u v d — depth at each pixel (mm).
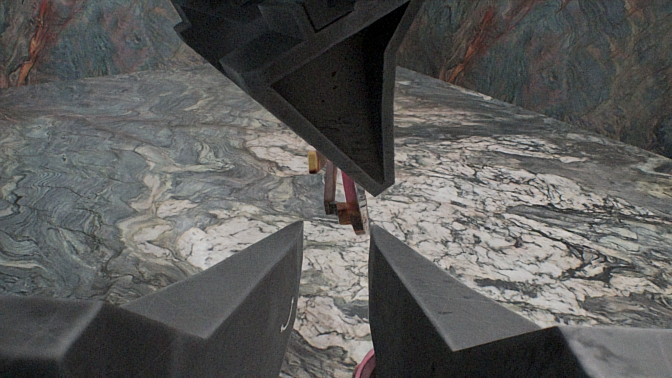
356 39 149
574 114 555
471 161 460
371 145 173
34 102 595
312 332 256
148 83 679
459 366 51
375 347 93
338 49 147
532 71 588
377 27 144
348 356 242
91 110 571
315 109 154
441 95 654
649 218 370
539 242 338
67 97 615
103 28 687
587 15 513
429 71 743
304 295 283
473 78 671
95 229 341
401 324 74
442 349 56
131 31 709
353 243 332
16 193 385
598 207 385
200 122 540
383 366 86
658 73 467
